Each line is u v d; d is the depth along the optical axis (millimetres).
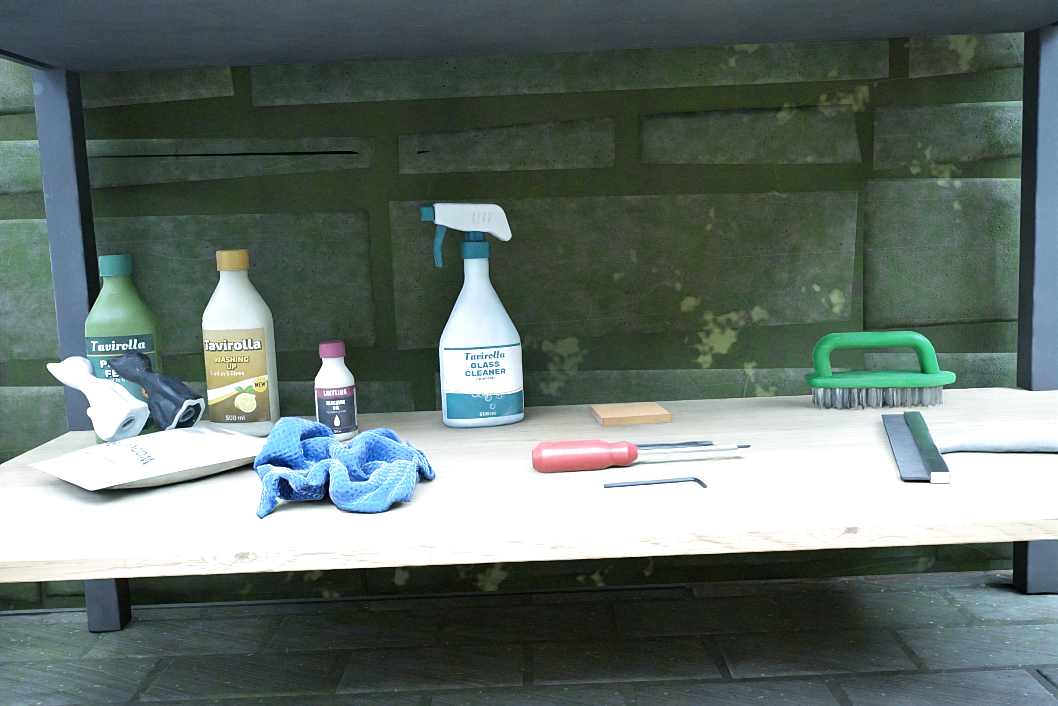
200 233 1295
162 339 1313
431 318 1310
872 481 870
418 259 1300
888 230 1292
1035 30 1192
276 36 1033
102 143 1281
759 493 848
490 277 1303
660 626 1225
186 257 1299
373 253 1303
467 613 1291
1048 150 1200
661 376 1319
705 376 1319
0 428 1323
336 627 1265
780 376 1320
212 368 1147
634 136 1285
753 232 1296
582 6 948
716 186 1293
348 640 1223
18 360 1320
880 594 1298
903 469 880
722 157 1283
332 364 1115
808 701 1028
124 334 1117
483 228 1148
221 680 1129
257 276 1303
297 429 906
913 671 1085
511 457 1012
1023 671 1071
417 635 1230
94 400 1008
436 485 917
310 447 911
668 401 1272
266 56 1152
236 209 1296
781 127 1275
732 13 1013
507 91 1275
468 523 799
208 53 1116
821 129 1276
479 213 1144
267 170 1286
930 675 1071
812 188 1294
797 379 1320
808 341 1319
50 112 1193
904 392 1183
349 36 1050
